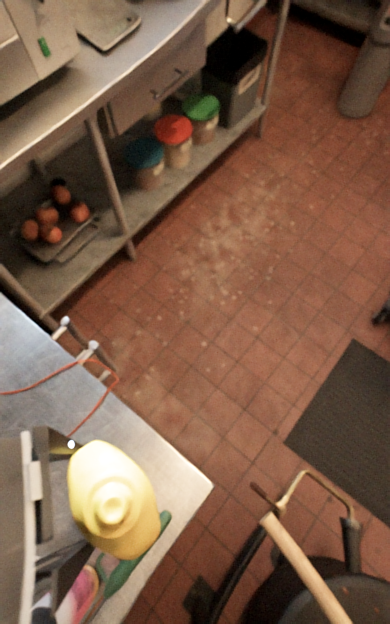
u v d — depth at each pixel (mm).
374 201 1998
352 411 1549
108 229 1690
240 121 1955
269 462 1481
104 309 1770
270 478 1458
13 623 209
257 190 2046
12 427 680
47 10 948
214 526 1395
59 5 963
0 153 959
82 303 1786
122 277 1840
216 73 1706
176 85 1303
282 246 1894
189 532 1389
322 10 2438
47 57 989
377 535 1379
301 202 2006
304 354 1659
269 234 1926
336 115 2266
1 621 206
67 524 616
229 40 1817
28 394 704
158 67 1189
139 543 268
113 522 226
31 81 982
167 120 1729
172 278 1832
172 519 615
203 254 1885
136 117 1240
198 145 1891
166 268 1856
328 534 1380
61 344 1702
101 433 673
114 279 1836
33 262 1626
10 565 213
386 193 2017
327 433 1515
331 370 1626
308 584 702
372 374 1611
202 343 1690
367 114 2254
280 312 1745
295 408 1564
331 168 2099
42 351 739
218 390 1601
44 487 236
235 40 1817
